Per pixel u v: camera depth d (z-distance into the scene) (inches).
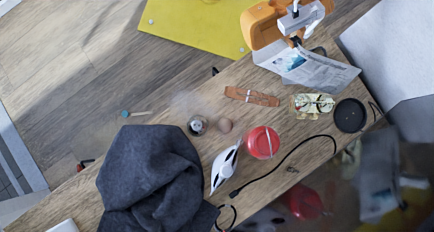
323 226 16.29
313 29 39.01
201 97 39.96
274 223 21.56
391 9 28.29
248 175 39.46
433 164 13.78
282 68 35.12
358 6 65.45
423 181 13.17
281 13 28.14
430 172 13.38
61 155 63.91
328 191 20.37
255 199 39.31
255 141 30.80
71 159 63.87
